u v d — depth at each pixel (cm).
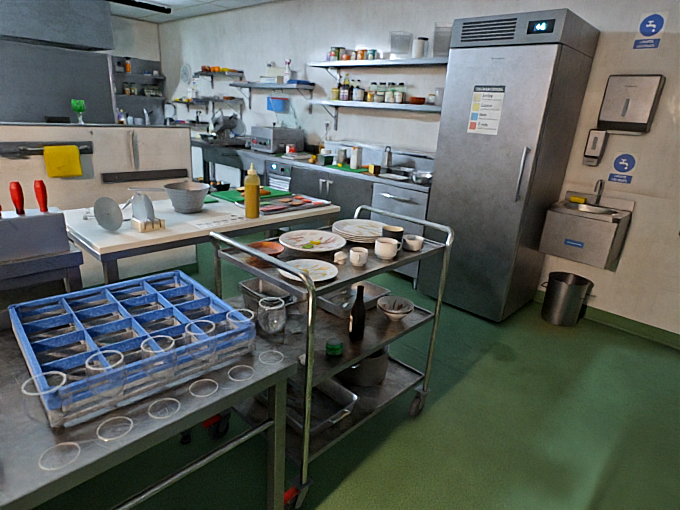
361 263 151.2
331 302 183.7
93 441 86.0
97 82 449.1
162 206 201.7
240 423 193.5
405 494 162.7
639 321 298.2
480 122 275.5
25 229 127.8
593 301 316.4
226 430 186.3
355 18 412.7
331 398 183.4
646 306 293.4
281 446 126.8
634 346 284.6
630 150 281.3
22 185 252.6
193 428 188.6
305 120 490.8
